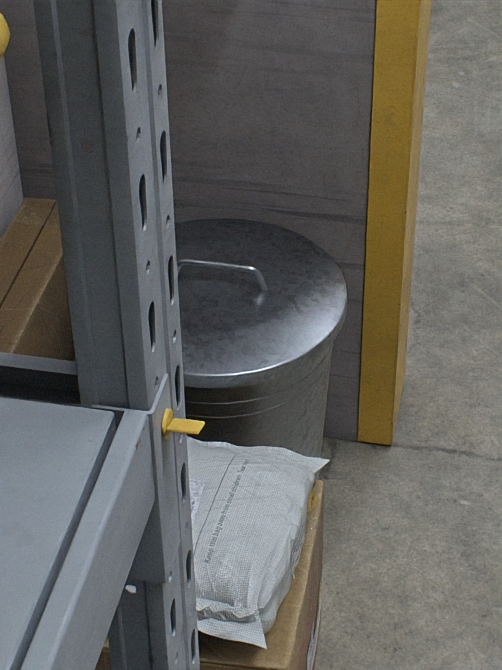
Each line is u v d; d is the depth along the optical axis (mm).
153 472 668
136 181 578
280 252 1924
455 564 2054
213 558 1552
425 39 1922
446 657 1930
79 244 596
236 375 1753
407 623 1975
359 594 2014
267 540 1570
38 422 642
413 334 2446
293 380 1819
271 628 1606
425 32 1907
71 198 582
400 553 2071
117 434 635
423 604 1999
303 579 1658
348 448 2237
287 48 1848
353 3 1791
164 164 625
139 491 646
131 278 601
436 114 2989
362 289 2063
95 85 548
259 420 1833
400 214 1967
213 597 1544
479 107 3007
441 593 2014
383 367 2141
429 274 2573
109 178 572
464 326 2461
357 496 2158
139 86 565
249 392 1793
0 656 544
